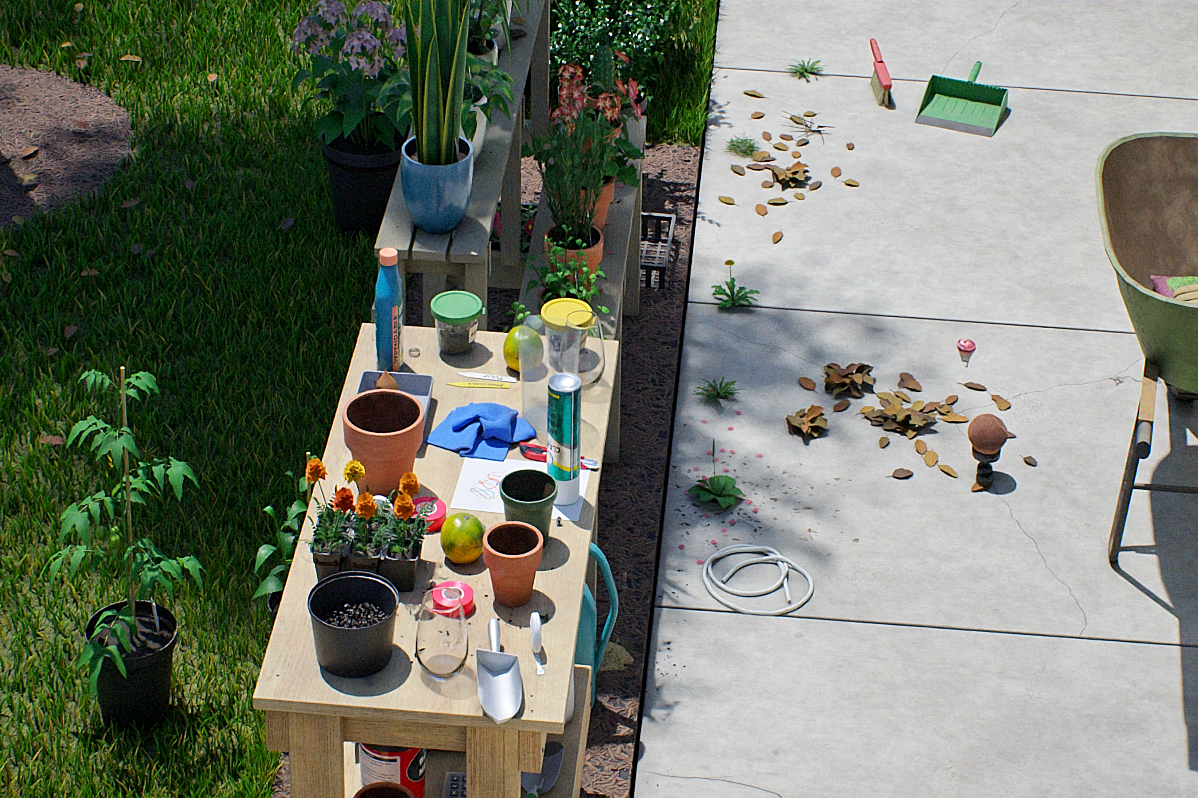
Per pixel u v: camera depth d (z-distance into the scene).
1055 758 6.268
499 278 7.030
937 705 6.416
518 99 6.806
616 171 6.916
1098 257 8.164
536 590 5.070
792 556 6.888
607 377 5.675
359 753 5.510
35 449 7.095
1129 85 9.115
